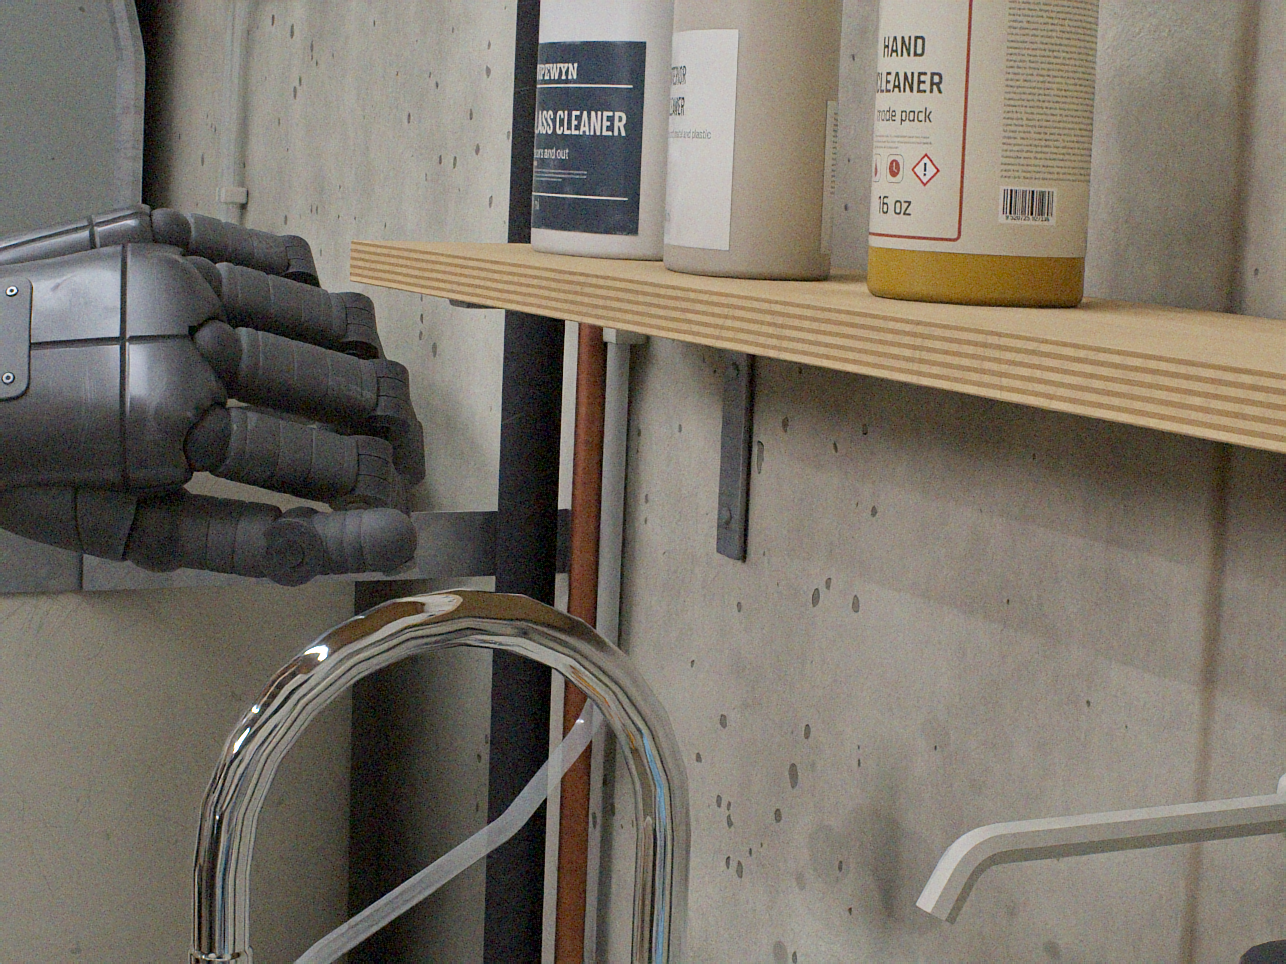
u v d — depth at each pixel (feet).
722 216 3.124
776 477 3.847
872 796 3.608
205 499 1.983
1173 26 2.951
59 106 6.601
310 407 2.013
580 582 4.289
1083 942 3.148
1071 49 2.726
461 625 3.157
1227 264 2.874
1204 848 2.928
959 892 2.014
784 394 3.820
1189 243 2.936
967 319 2.480
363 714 5.544
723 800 4.021
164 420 1.915
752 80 3.088
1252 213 2.831
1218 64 2.878
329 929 4.816
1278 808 2.120
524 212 4.263
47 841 4.170
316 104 5.765
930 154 2.733
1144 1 3.000
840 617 3.682
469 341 4.947
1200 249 2.918
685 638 4.131
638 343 4.225
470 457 4.953
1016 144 2.711
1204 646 2.925
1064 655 3.180
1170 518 2.980
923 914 3.488
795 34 3.082
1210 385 2.049
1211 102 2.892
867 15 3.579
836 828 3.701
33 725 4.132
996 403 3.309
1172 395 2.095
